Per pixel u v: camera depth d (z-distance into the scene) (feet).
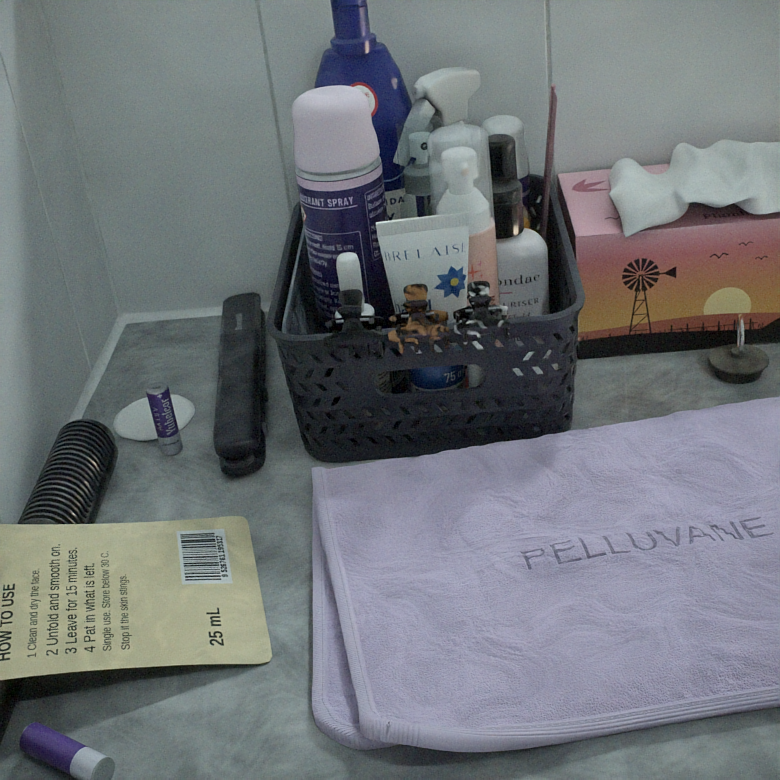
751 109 2.699
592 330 2.569
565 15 2.594
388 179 2.593
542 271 2.435
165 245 2.917
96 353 2.816
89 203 2.850
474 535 2.033
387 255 2.181
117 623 1.894
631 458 2.121
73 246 2.711
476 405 2.262
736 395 2.414
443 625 1.861
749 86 2.670
